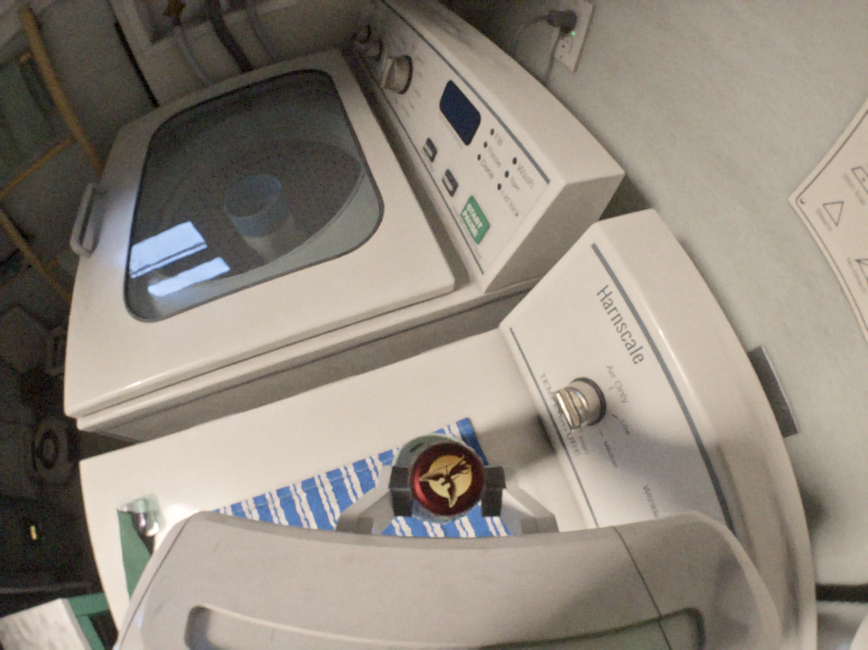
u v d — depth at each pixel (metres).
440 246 0.451
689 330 0.223
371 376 0.381
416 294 0.393
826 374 0.220
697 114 0.290
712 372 0.210
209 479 0.328
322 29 0.646
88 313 0.373
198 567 0.084
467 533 0.313
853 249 0.164
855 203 0.149
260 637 0.068
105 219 0.443
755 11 0.154
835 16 0.076
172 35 0.501
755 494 0.172
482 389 0.377
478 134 0.362
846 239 0.170
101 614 0.476
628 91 0.369
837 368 0.206
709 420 0.196
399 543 0.101
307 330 0.375
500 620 0.074
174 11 0.445
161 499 0.314
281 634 0.070
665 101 0.323
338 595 0.082
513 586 0.084
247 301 0.382
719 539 0.082
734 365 0.212
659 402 0.230
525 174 0.315
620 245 0.251
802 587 0.132
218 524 0.103
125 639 0.053
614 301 0.256
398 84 0.470
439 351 0.394
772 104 0.198
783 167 0.217
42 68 0.359
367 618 0.076
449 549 0.098
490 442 0.354
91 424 0.344
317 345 0.395
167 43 0.508
